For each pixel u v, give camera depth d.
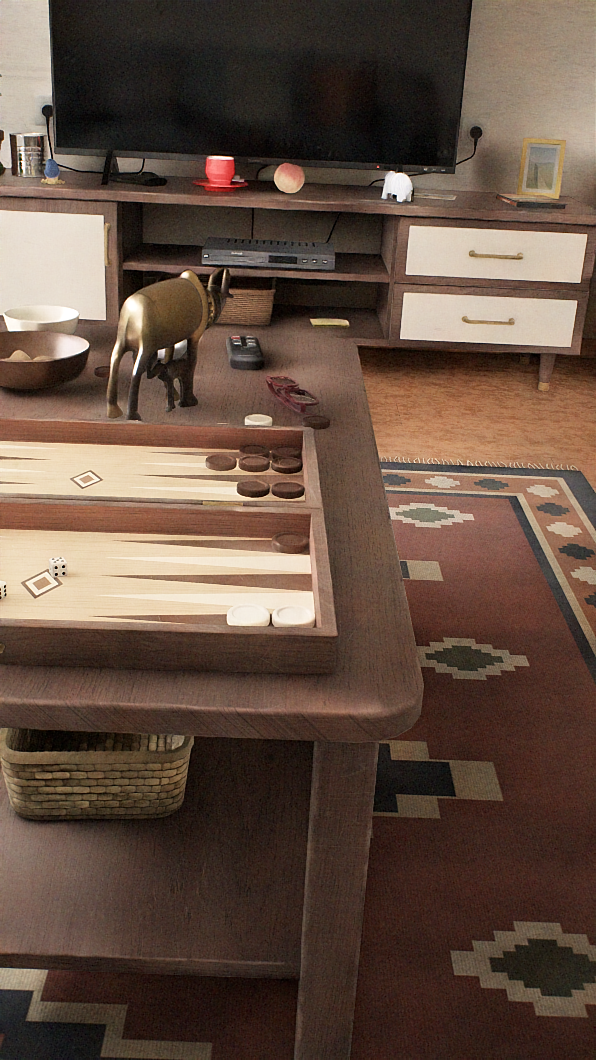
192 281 1.316
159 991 1.059
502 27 3.132
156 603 0.855
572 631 1.780
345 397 1.429
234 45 2.905
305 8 2.869
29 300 2.961
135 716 0.737
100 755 1.004
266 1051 1.001
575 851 1.278
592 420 2.883
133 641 0.767
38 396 1.369
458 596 1.878
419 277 2.936
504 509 2.259
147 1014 1.033
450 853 1.264
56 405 1.338
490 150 3.265
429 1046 1.014
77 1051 0.991
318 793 0.799
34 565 0.907
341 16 2.876
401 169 3.013
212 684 0.764
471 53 3.159
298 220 3.349
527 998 1.072
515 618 1.813
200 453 1.180
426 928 1.153
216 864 0.995
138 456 1.162
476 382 3.176
